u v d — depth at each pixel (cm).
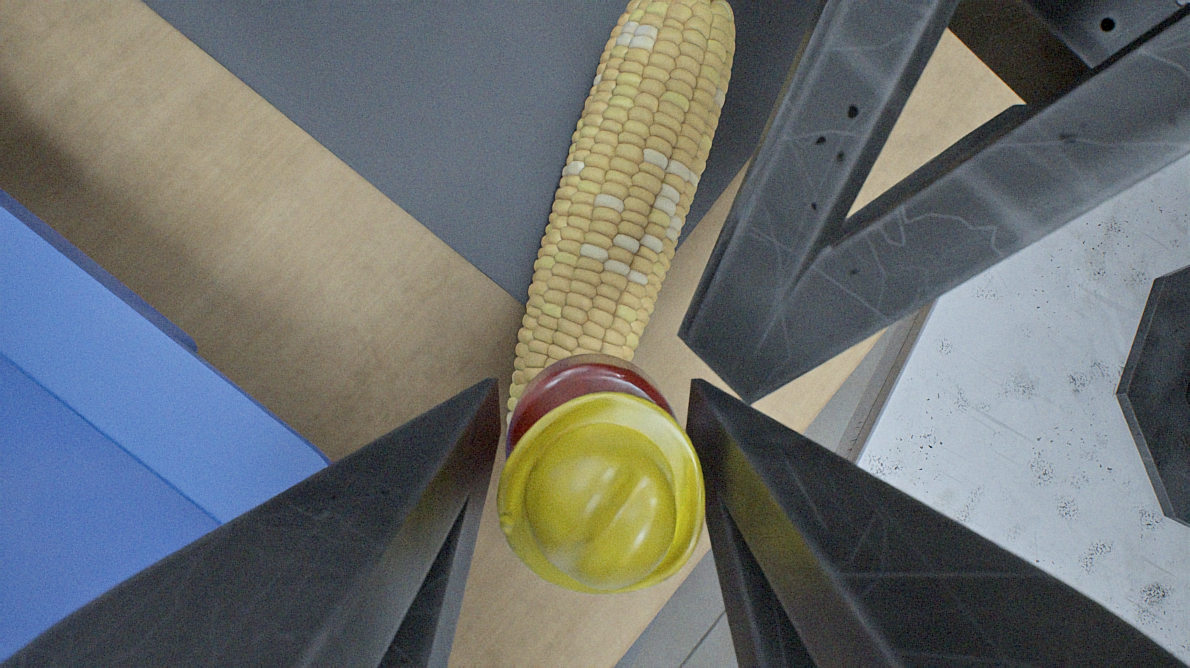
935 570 6.1
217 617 5.4
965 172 7.2
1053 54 11.9
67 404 12.8
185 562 6.1
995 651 5.2
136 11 28.0
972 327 49.6
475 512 9.9
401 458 8.1
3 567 25.4
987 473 48.8
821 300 7.9
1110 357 50.7
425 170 28.7
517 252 28.9
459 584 9.3
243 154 28.1
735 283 8.1
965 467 48.7
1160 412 49.8
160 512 26.2
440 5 29.4
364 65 28.8
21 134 27.1
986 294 49.9
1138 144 6.5
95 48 27.7
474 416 9.4
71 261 12.9
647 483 8.4
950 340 49.3
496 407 10.8
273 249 27.9
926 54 7.0
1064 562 49.0
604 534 8.3
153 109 27.8
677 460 9.4
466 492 9.3
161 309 27.2
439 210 28.7
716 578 97.2
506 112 29.3
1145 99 6.5
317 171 28.4
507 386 28.5
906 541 6.6
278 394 27.5
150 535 26.1
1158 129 6.4
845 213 7.7
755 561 8.9
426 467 7.9
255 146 28.1
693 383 10.6
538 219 29.1
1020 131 7.0
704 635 96.5
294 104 28.3
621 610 28.4
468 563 9.7
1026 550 48.7
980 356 49.5
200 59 28.2
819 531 6.8
